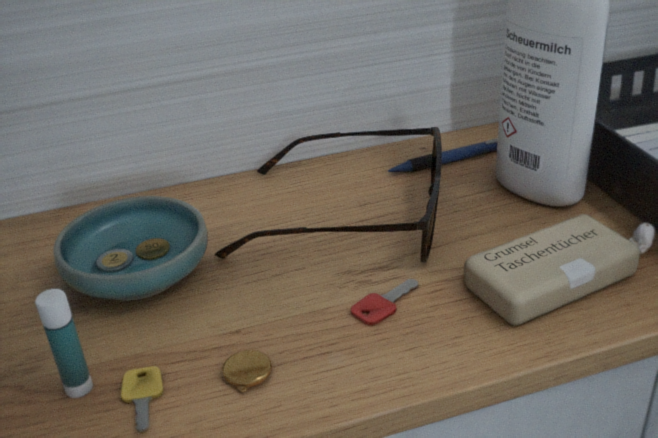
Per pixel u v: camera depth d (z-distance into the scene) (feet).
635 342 1.460
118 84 1.902
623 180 1.823
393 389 1.383
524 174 1.871
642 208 1.778
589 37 1.630
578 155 1.785
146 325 1.574
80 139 1.942
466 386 1.379
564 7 1.611
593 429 1.586
